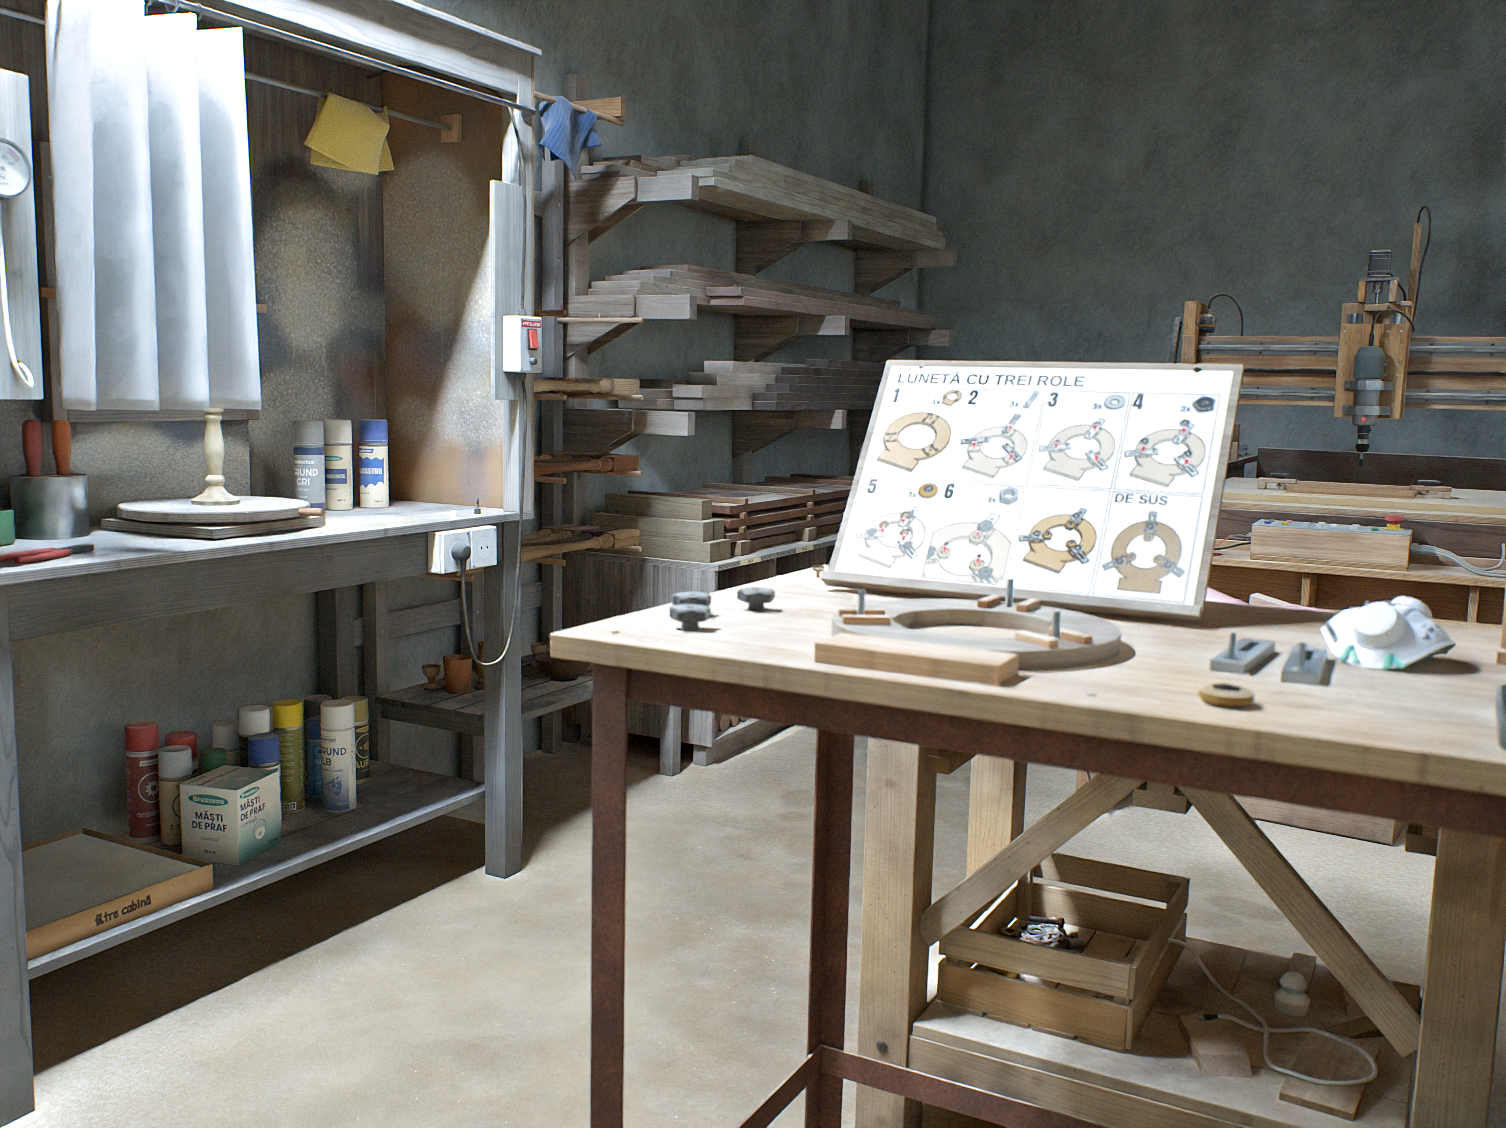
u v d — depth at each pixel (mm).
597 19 4074
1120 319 5929
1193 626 1409
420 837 3315
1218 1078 1805
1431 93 5078
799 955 2678
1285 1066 1841
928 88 6427
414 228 3065
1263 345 3890
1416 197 5142
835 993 1855
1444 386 3702
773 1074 2214
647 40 4319
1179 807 1749
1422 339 3715
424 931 2753
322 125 2641
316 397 2972
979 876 1898
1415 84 5109
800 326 4873
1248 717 1016
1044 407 1588
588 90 3990
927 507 1592
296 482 2815
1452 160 5054
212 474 2485
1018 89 6135
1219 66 5561
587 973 2575
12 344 1900
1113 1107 1806
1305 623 1443
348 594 3250
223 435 2759
